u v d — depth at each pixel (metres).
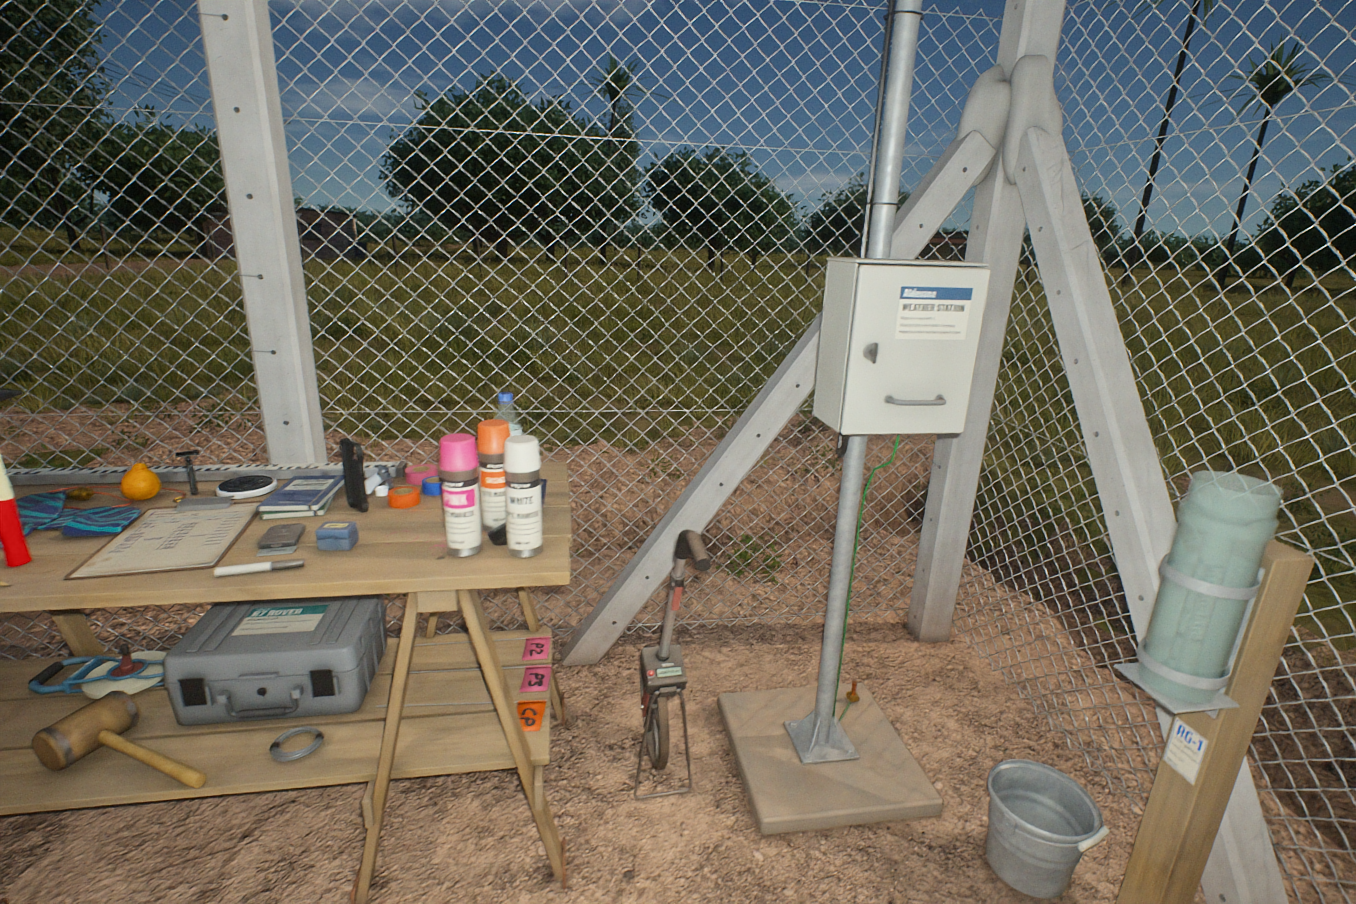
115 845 1.517
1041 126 1.824
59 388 5.500
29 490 1.491
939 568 2.322
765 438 2.076
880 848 1.576
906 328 1.286
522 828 1.597
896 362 1.304
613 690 2.097
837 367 1.349
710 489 2.099
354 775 1.347
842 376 1.325
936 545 2.301
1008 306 2.061
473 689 1.610
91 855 1.491
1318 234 28.058
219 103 1.586
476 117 25.791
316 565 1.202
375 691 1.592
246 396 5.218
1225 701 1.041
